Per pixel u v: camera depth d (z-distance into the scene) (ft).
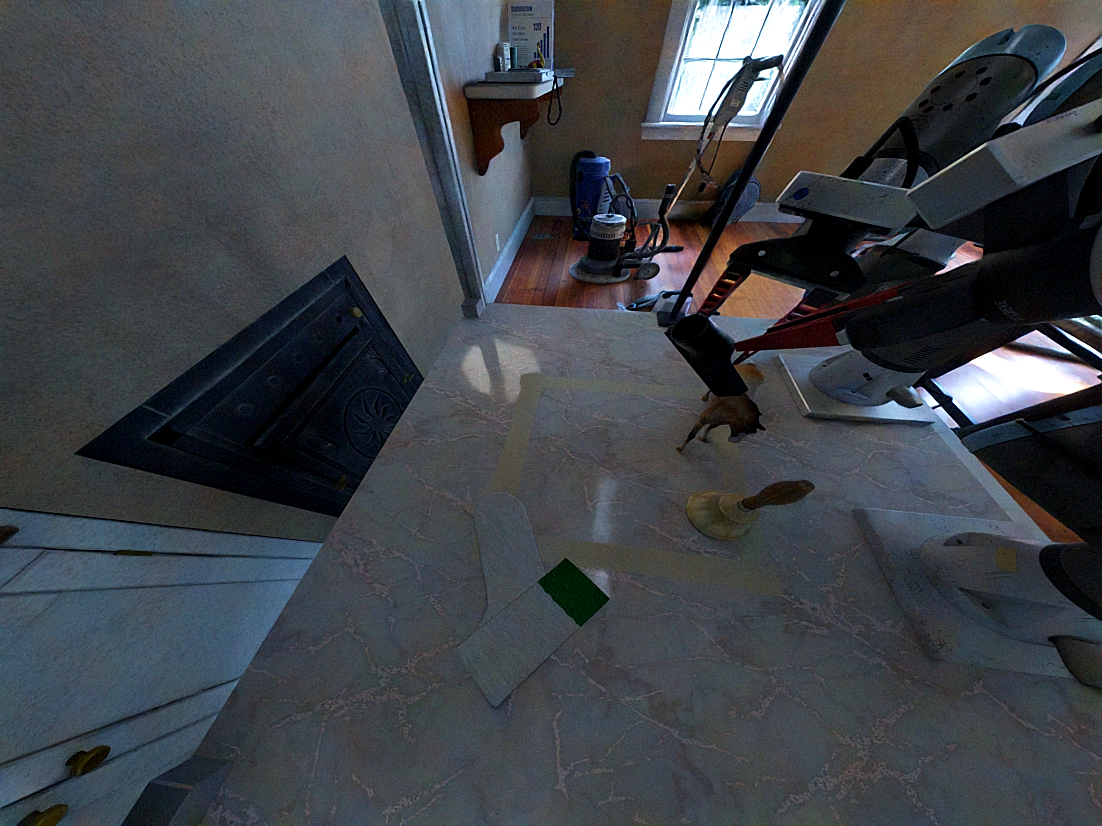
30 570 1.116
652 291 6.891
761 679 0.942
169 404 1.450
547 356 1.974
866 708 0.899
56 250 1.082
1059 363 5.247
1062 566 0.843
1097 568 0.788
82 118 1.101
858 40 6.529
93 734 1.336
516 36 5.518
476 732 0.867
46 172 1.042
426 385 1.797
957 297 0.478
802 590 1.100
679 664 0.965
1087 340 2.666
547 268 7.657
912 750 0.844
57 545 1.170
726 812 0.775
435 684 0.934
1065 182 0.385
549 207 10.062
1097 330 2.623
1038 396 4.729
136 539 1.393
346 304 2.486
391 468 1.430
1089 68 0.926
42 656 1.184
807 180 0.743
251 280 1.737
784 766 0.825
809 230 0.860
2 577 1.060
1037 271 0.420
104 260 1.193
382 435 3.191
